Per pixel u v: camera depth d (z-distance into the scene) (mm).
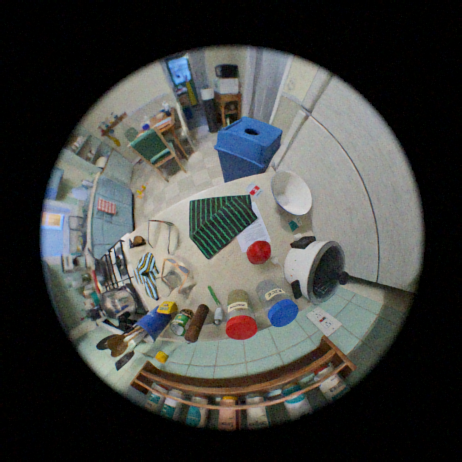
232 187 346
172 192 1282
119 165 865
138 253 337
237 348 187
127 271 330
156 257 336
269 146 441
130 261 336
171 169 1304
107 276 316
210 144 1322
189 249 337
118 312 182
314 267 175
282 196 336
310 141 161
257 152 476
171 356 151
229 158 662
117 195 832
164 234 340
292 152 260
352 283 176
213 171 1291
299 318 213
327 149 129
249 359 138
